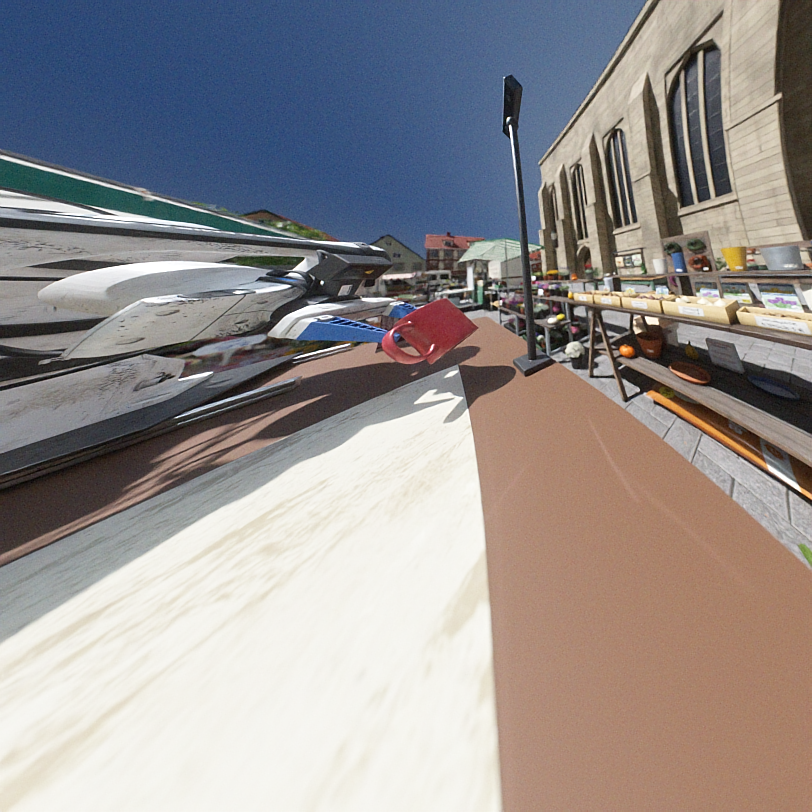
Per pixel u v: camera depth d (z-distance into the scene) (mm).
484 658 124
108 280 304
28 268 376
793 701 118
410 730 118
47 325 385
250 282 315
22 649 183
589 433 205
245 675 141
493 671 122
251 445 290
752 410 893
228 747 129
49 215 282
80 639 177
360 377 403
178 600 175
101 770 137
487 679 121
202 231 319
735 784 108
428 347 283
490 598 136
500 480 178
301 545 177
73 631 182
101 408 406
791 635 127
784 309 846
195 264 336
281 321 275
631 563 138
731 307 835
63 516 270
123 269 315
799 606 133
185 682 147
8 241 266
